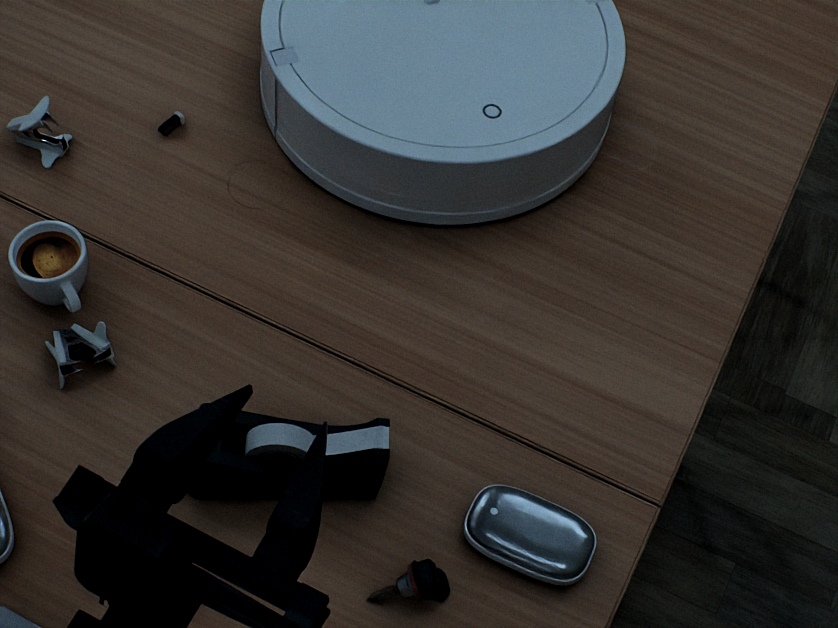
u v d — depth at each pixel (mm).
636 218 1218
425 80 1166
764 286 2172
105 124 1228
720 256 1201
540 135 1139
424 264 1166
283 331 1119
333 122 1126
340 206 1195
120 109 1240
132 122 1232
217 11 1327
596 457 1070
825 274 2198
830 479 1972
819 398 2054
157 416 1056
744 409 2030
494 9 1227
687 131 1288
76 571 572
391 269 1160
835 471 1981
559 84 1178
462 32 1205
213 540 651
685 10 1390
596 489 1053
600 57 1203
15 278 1067
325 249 1166
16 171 1187
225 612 669
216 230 1168
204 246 1157
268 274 1145
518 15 1225
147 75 1268
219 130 1235
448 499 1037
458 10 1222
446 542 1016
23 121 1178
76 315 1104
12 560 975
